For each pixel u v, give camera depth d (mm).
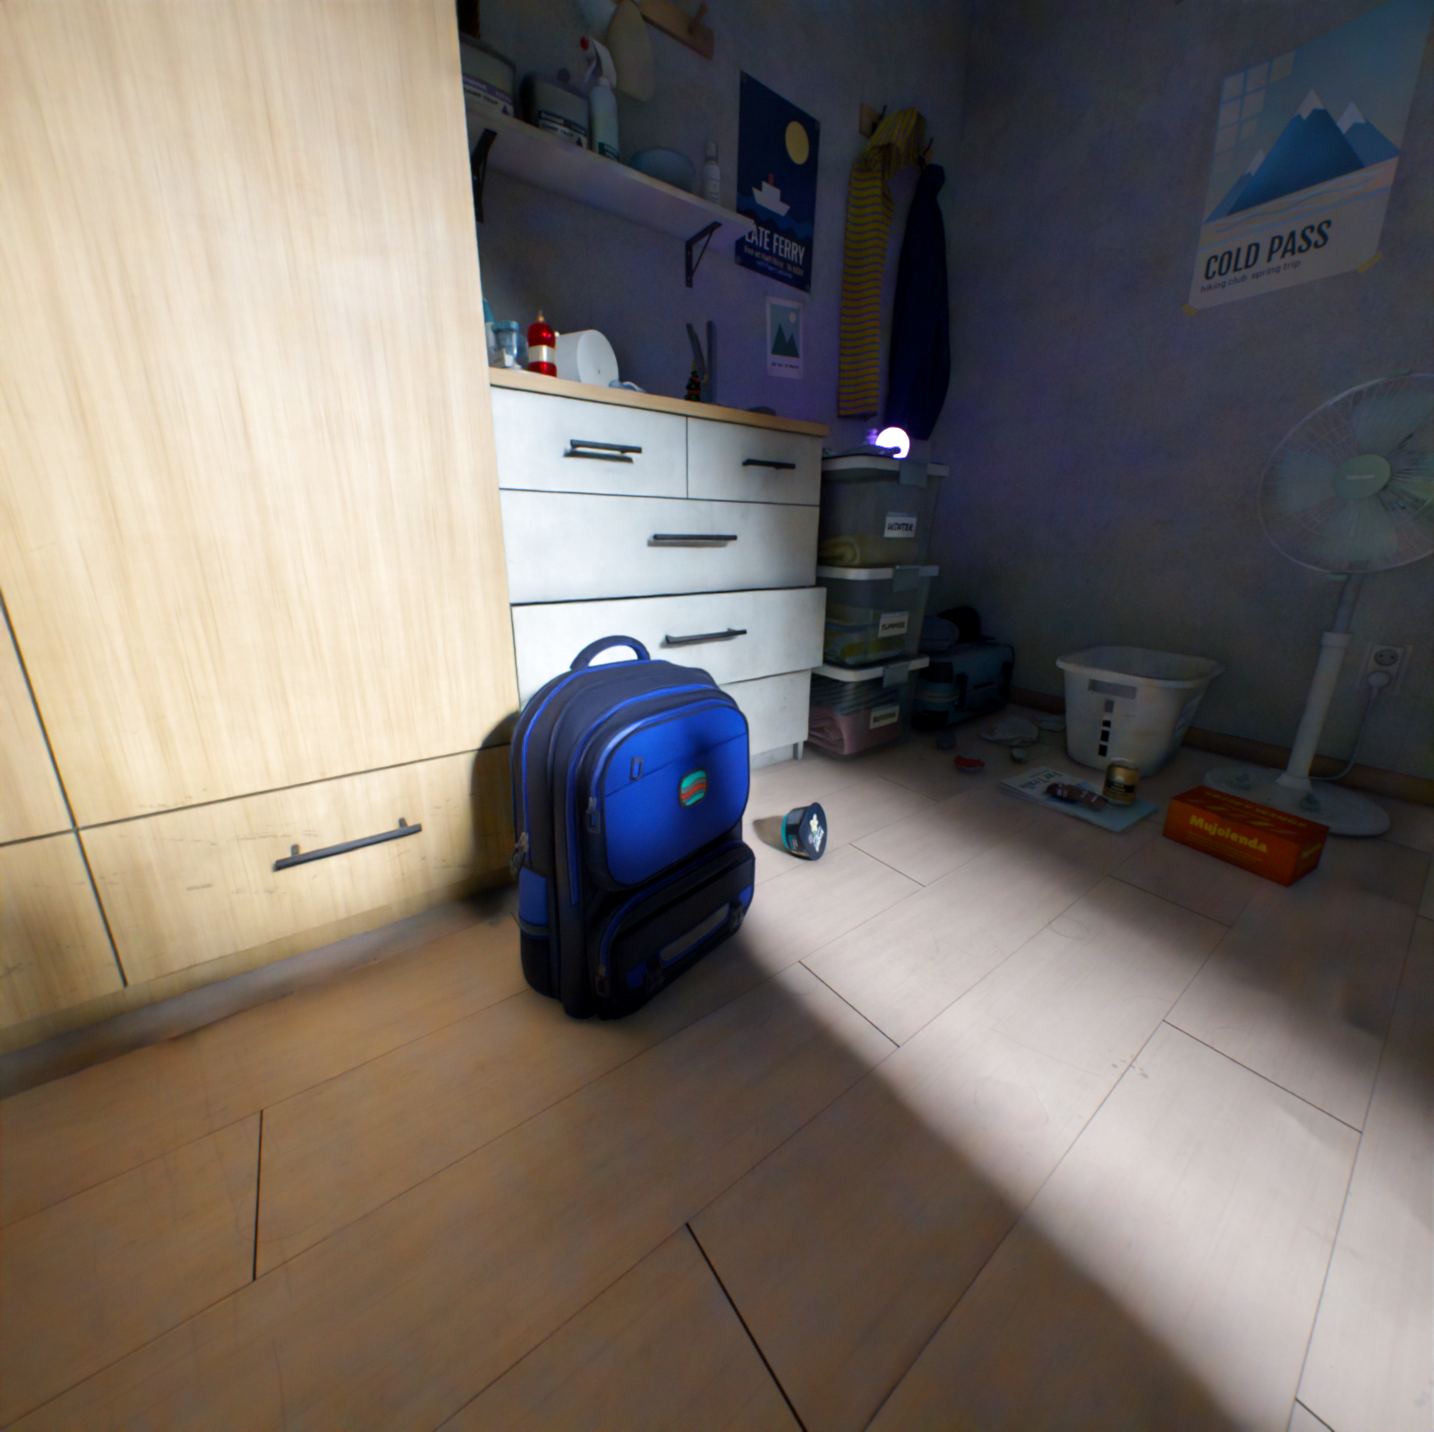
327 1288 479
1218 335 1563
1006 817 1295
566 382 985
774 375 1770
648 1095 646
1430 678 1355
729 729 806
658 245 1471
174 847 698
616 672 754
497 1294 477
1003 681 2011
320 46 625
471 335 768
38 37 517
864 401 1927
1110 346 1765
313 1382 426
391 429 737
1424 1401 425
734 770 828
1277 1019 762
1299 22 1366
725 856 842
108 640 626
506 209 1255
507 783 934
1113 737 1517
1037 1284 488
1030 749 1709
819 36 1615
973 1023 748
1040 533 2011
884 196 1858
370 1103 632
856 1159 583
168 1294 473
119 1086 647
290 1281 483
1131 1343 453
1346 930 938
